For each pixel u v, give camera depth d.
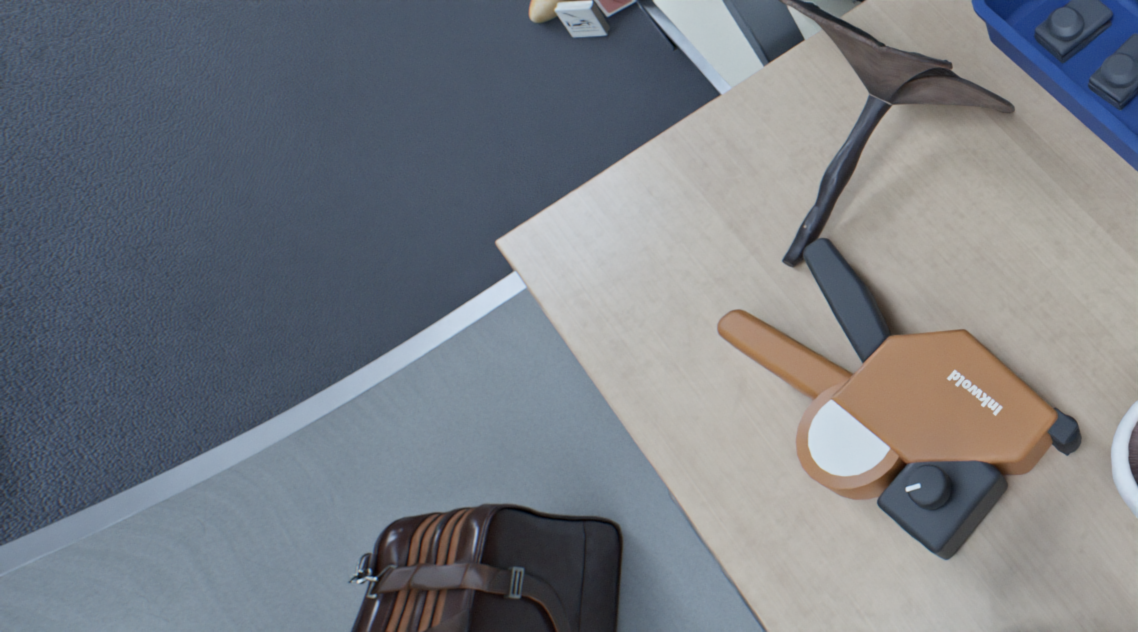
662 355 0.582
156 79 1.765
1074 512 0.537
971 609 0.516
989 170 0.633
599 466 1.460
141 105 1.742
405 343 1.549
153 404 1.521
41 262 1.621
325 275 1.604
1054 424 0.522
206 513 1.451
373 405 1.509
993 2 0.653
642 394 0.572
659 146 0.645
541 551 1.198
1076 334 0.582
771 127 0.650
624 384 0.574
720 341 0.585
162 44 1.795
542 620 1.181
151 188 1.675
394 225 1.642
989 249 0.608
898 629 0.513
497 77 1.768
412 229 1.638
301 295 1.590
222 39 1.803
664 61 1.778
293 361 1.543
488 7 1.837
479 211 1.651
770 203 0.625
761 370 0.576
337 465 1.471
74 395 1.532
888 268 0.603
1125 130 0.591
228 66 1.779
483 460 1.468
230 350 1.553
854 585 0.523
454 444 1.479
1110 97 0.639
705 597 1.376
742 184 0.631
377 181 1.679
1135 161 0.614
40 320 1.582
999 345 0.580
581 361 0.582
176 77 1.767
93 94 1.749
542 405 1.502
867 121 0.601
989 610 0.516
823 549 0.531
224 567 1.419
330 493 1.454
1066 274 0.599
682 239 0.615
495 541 1.125
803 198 0.626
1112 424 0.557
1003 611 0.516
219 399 1.521
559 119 1.727
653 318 0.592
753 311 0.593
